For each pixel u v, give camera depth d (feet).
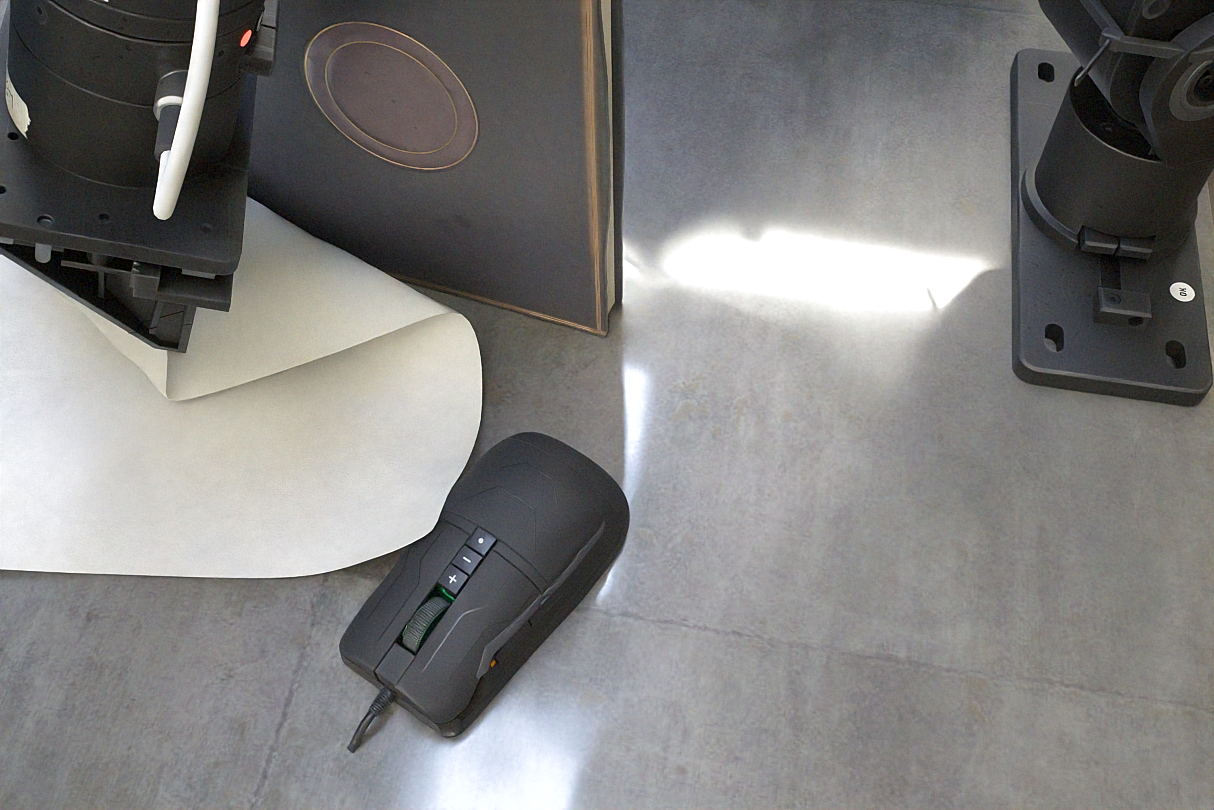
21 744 1.296
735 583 1.395
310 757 1.287
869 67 1.876
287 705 1.319
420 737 1.298
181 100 0.975
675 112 1.824
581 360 1.571
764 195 1.729
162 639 1.363
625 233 1.691
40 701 1.323
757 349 1.578
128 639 1.363
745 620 1.369
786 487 1.464
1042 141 1.737
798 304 1.619
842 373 1.556
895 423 1.513
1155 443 1.493
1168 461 1.479
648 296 1.629
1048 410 1.522
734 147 1.782
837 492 1.460
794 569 1.404
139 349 1.443
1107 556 1.408
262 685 1.332
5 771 1.280
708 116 1.819
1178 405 1.524
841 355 1.572
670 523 1.439
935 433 1.504
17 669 1.344
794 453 1.490
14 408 1.535
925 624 1.364
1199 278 1.594
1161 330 1.547
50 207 1.039
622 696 1.321
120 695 1.326
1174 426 1.507
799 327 1.598
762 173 1.752
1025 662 1.338
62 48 0.964
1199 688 1.318
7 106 1.078
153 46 0.959
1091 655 1.341
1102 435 1.500
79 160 1.054
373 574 1.405
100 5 0.923
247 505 1.454
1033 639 1.353
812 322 1.602
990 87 1.849
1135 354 1.526
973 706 1.311
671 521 1.440
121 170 1.064
